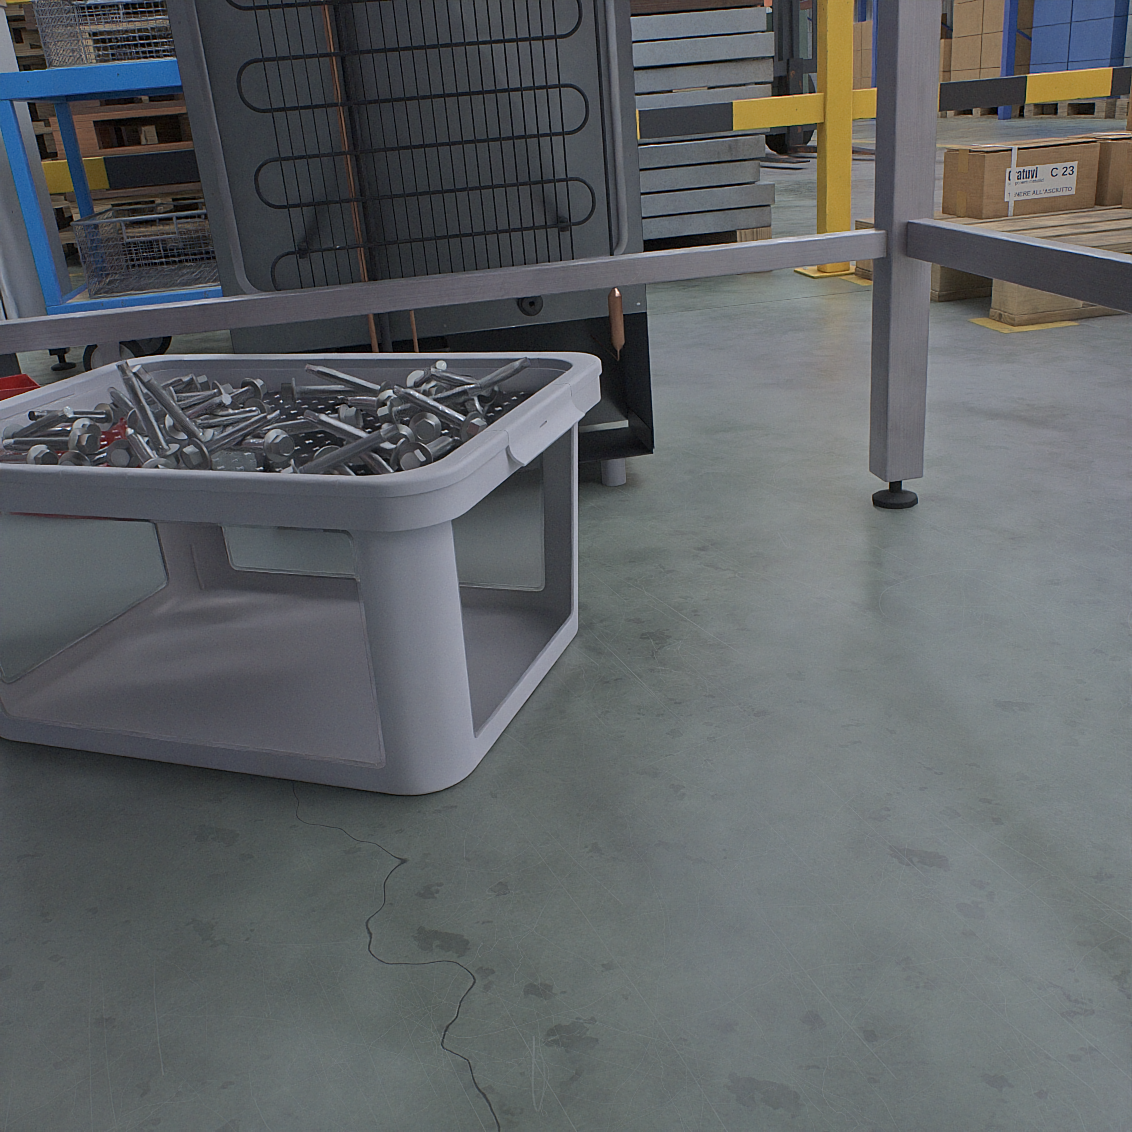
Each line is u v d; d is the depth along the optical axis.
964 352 2.102
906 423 1.341
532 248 1.403
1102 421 1.641
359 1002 0.684
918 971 0.671
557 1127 0.589
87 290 2.417
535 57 1.324
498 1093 0.613
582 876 0.778
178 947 0.743
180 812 0.891
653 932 0.720
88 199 2.577
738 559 1.274
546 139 1.359
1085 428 1.617
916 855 0.770
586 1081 0.616
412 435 0.921
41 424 1.003
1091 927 0.693
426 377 1.063
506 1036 0.650
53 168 2.621
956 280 2.558
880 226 1.279
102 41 4.245
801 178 6.049
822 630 1.094
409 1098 0.614
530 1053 0.637
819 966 0.681
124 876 0.819
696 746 0.919
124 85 2.111
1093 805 0.805
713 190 3.067
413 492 0.753
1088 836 0.774
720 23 2.921
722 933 0.714
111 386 1.186
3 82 2.075
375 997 0.687
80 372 2.614
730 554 1.289
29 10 3.981
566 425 0.934
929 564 1.219
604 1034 0.645
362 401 1.066
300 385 1.183
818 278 3.005
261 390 1.130
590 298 1.438
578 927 0.730
